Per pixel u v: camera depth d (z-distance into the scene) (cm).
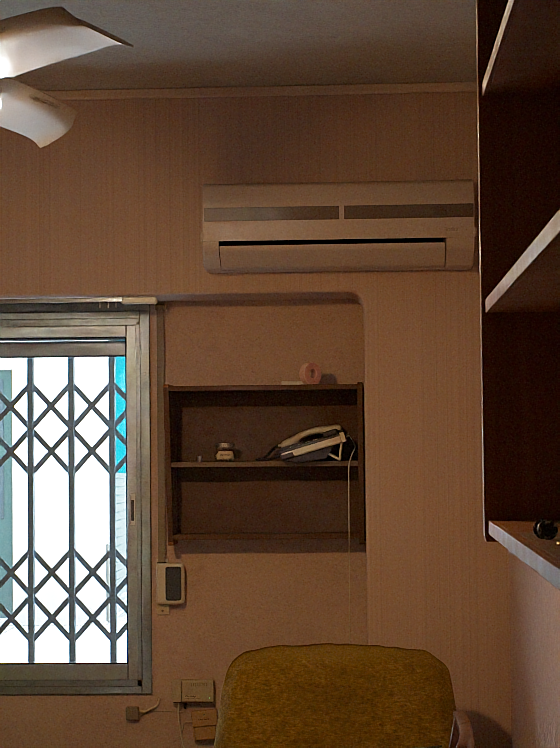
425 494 502.8
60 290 510.9
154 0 408.9
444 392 503.6
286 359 530.6
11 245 512.2
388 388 504.6
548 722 392.3
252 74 492.5
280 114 509.4
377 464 503.9
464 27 438.9
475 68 487.6
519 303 211.4
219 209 489.8
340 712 458.9
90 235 511.1
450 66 484.6
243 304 531.9
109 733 529.0
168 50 461.3
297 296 519.7
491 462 225.7
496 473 225.6
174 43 453.2
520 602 462.3
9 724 530.8
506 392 225.9
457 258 490.1
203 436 530.3
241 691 462.4
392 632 501.8
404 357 504.7
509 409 225.8
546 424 225.5
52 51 286.7
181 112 511.0
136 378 531.6
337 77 497.7
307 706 459.9
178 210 509.9
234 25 434.2
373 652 466.5
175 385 532.1
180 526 529.6
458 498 502.2
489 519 225.4
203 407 530.7
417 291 505.2
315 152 508.4
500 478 225.5
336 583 527.1
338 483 527.5
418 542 502.4
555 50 201.3
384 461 503.8
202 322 532.4
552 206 226.5
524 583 449.4
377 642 501.9
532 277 177.3
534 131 227.1
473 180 505.6
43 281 511.3
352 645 468.9
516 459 225.5
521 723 464.3
